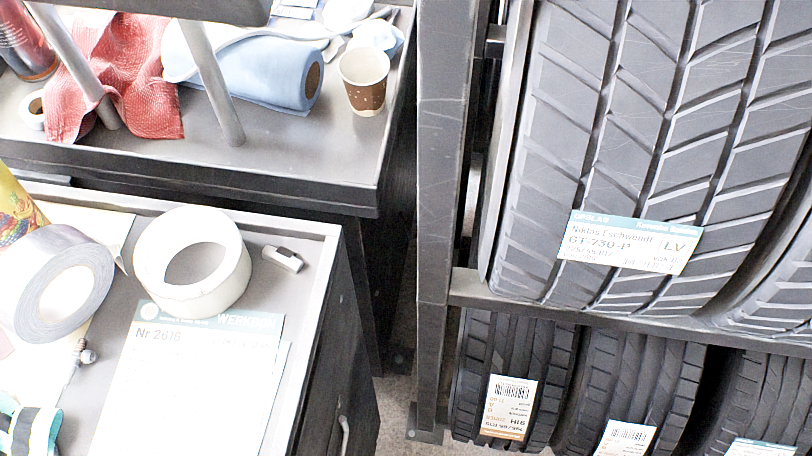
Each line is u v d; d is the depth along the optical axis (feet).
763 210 1.633
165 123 3.102
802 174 1.661
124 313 2.191
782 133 1.534
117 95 3.007
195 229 2.242
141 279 2.067
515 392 3.579
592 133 1.596
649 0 1.450
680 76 1.505
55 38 2.597
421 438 5.115
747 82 1.494
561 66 1.539
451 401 3.865
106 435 1.994
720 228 1.681
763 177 1.577
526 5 1.551
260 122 3.112
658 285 1.899
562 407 3.684
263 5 2.187
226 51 2.958
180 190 3.033
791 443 3.700
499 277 2.066
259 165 2.995
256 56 2.934
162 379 2.074
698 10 1.457
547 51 1.536
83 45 3.350
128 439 1.987
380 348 4.837
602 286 2.004
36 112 3.160
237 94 3.100
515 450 4.059
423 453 5.077
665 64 1.483
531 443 3.871
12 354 2.125
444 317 3.045
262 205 3.166
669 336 2.800
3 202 2.029
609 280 1.958
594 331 3.491
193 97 3.191
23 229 2.158
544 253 1.867
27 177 3.236
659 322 2.719
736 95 1.488
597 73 1.514
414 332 5.546
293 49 2.939
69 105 3.123
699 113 1.515
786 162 1.553
